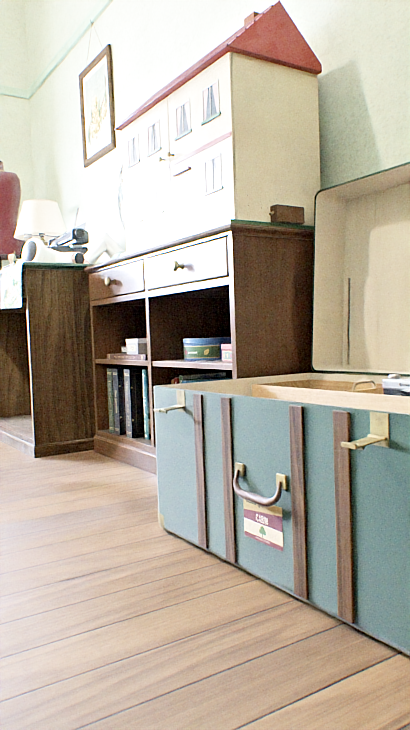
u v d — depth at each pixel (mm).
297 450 974
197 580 1122
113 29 2952
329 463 920
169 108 1840
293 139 1692
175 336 2042
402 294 1542
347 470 883
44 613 1008
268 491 1051
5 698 771
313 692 760
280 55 1635
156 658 854
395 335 1563
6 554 1296
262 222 1627
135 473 2028
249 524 1103
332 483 917
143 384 2159
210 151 1667
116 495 1752
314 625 934
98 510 1605
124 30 2853
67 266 2403
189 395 1259
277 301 1655
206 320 2107
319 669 812
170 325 2031
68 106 3508
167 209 1885
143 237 2032
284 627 931
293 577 1007
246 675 804
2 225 3609
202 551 1272
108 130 3046
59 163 3685
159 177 1916
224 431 1148
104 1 2979
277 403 1017
